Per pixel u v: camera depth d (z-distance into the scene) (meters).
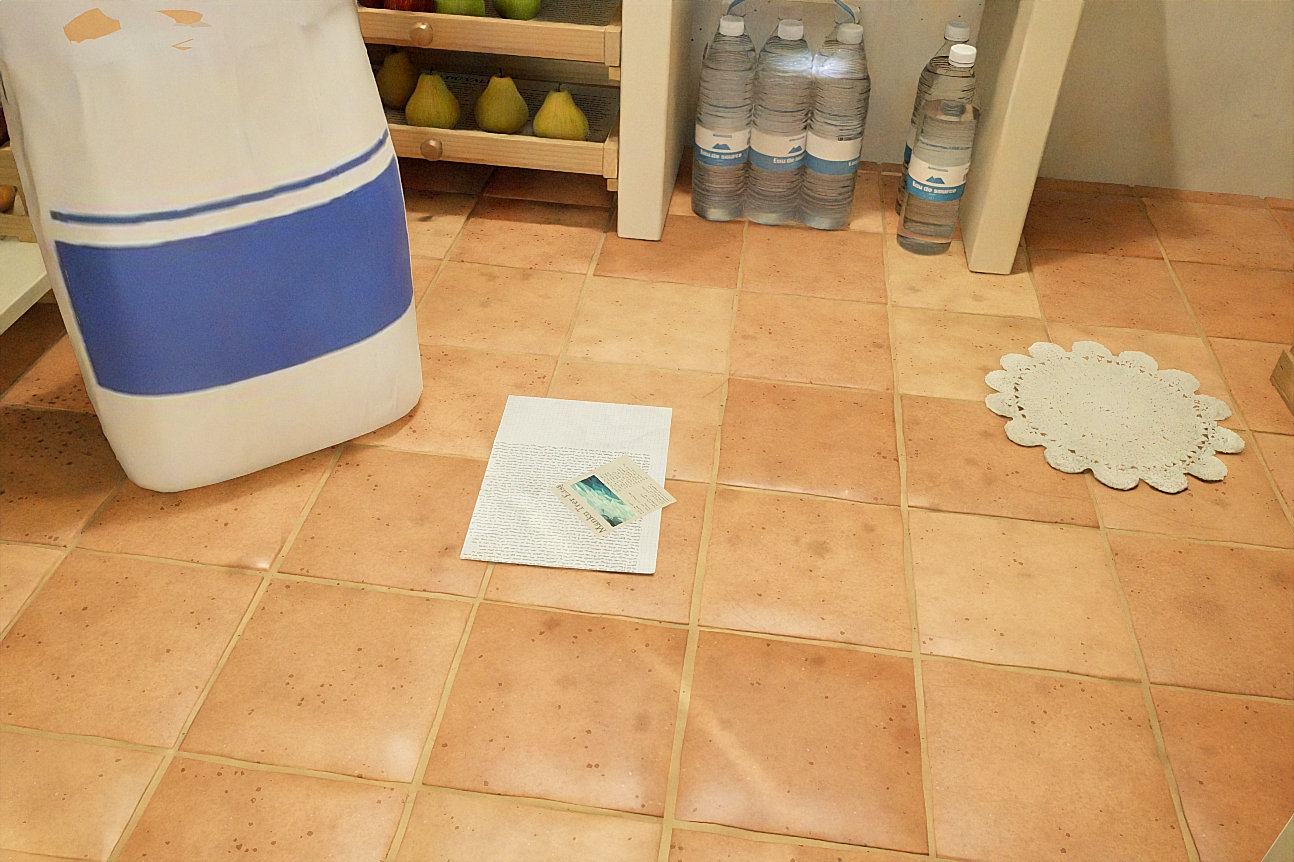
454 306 1.598
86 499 1.255
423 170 1.941
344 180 1.139
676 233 1.793
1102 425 1.422
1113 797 0.997
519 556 1.204
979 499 1.307
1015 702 1.077
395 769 0.993
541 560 1.200
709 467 1.336
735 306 1.634
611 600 1.162
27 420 1.362
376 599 1.151
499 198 1.877
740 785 0.993
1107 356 1.545
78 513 1.237
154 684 1.058
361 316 1.232
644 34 1.569
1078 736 1.048
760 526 1.259
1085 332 1.604
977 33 1.873
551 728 1.034
